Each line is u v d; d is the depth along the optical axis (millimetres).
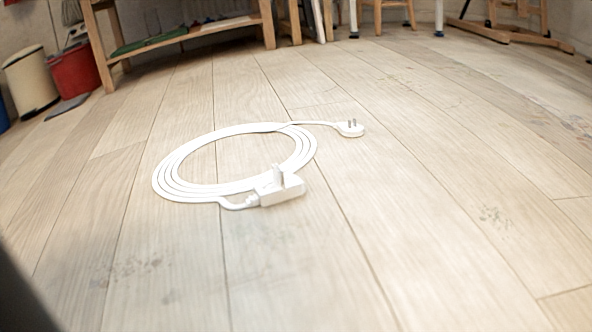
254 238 519
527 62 1188
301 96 889
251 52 1391
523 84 955
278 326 420
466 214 517
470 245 475
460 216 515
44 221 652
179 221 568
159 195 631
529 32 1657
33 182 814
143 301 466
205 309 446
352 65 1080
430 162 617
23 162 964
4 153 1135
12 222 687
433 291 431
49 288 511
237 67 1212
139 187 665
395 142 672
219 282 472
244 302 446
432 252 472
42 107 1468
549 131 712
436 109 783
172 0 1481
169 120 898
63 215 651
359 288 444
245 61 1270
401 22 1816
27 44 1353
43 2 1206
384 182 582
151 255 523
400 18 1792
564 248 462
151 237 552
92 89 1474
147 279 492
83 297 486
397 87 899
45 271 541
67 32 1379
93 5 1048
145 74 1451
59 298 493
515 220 504
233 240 521
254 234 525
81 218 628
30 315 170
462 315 407
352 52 1222
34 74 1327
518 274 438
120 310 461
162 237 547
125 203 633
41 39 1370
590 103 887
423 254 471
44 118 1352
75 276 519
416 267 457
